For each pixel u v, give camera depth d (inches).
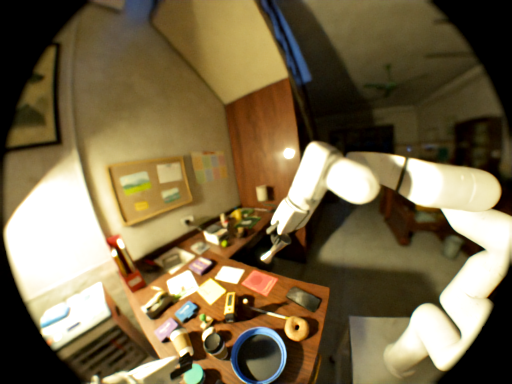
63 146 17.88
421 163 7.01
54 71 12.37
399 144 167.77
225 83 52.34
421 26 30.51
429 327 6.80
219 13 27.31
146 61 31.07
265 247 69.13
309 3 33.92
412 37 39.23
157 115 37.59
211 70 46.87
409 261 46.76
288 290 22.69
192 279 27.73
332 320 35.22
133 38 25.59
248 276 27.52
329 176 8.99
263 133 58.00
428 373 6.36
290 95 47.48
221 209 63.93
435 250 45.62
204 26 31.00
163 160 40.39
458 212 7.51
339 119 206.08
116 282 26.64
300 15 40.24
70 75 15.66
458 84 56.22
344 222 96.76
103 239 25.49
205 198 56.09
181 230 46.35
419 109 133.86
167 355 12.27
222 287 25.20
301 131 64.48
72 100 17.84
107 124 25.91
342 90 118.44
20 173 10.79
